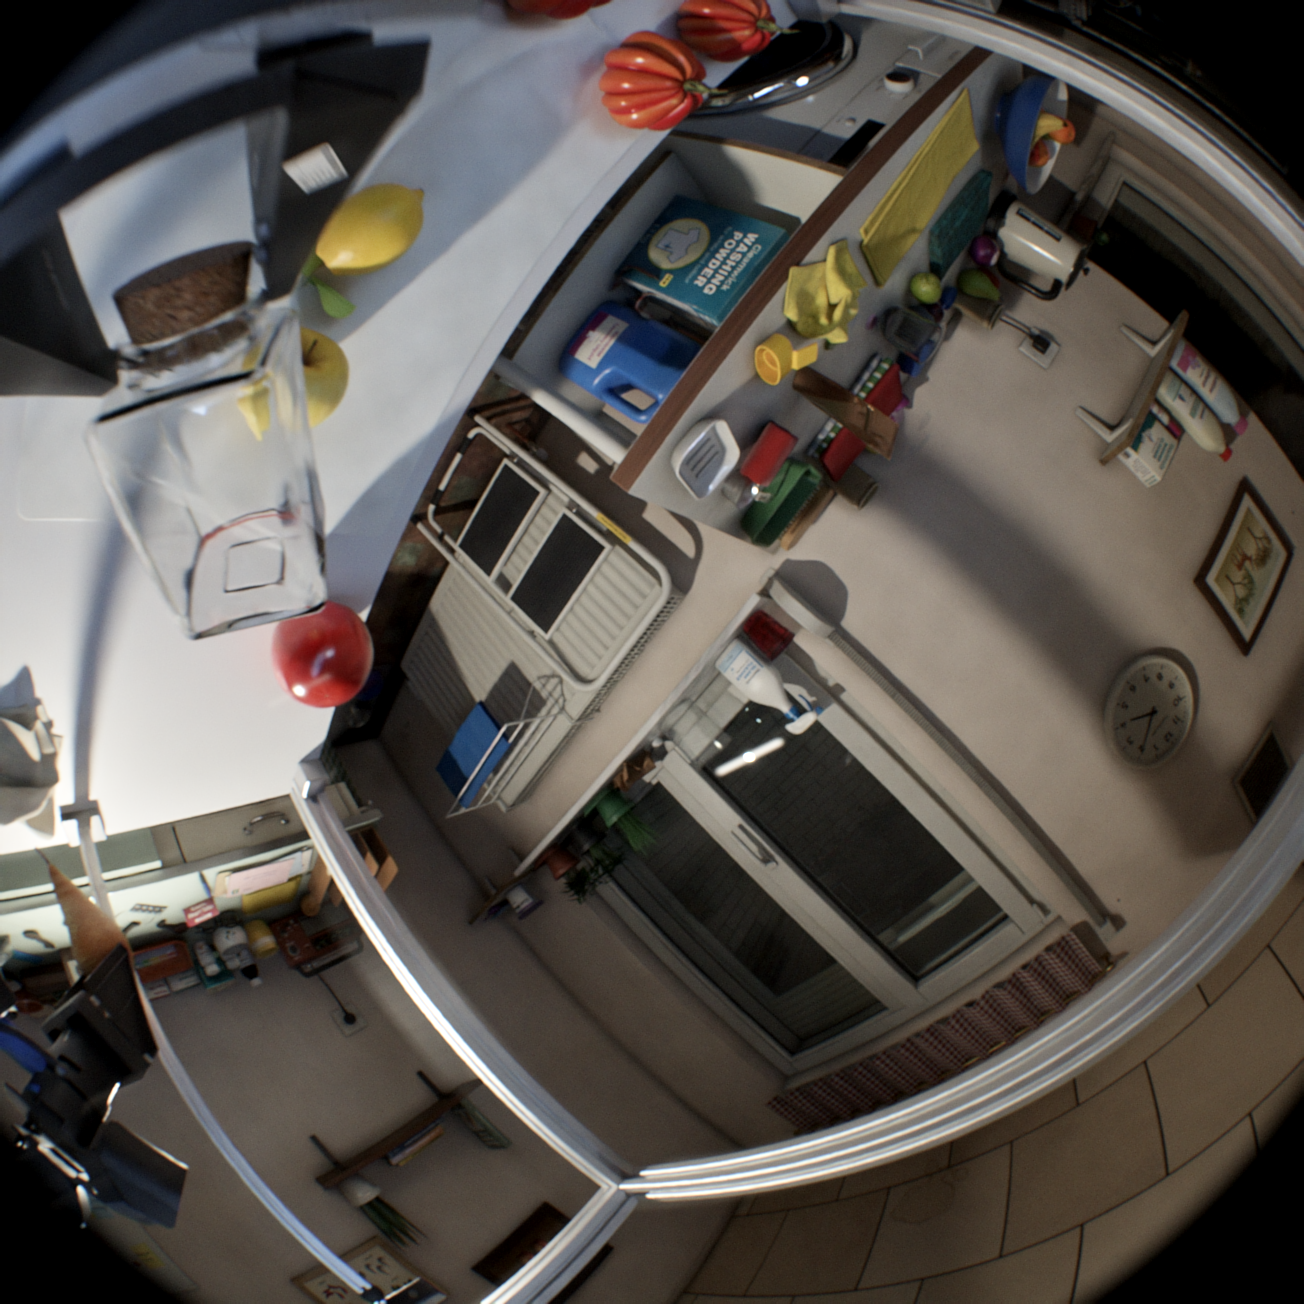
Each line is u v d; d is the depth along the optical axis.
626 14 0.176
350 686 0.428
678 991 1.370
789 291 0.469
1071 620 0.830
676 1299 0.530
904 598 1.025
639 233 0.684
